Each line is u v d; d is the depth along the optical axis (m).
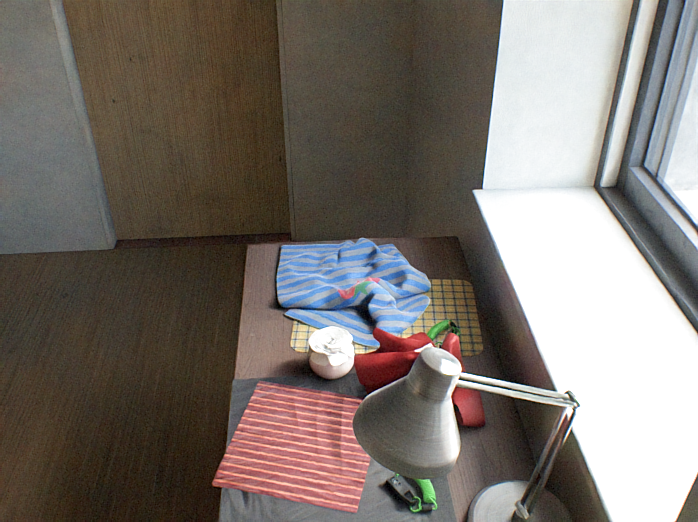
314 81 2.744
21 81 2.663
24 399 2.382
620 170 1.630
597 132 1.618
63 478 2.112
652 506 0.952
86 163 2.882
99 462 2.162
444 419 0.801
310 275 1.646
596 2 1.442
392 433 0.792
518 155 1.640
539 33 1.473
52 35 2.571
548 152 1.640
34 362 2.533
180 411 2.336
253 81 2.800
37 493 2.067
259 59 2.749
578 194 1.660
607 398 1.119
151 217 3.133
